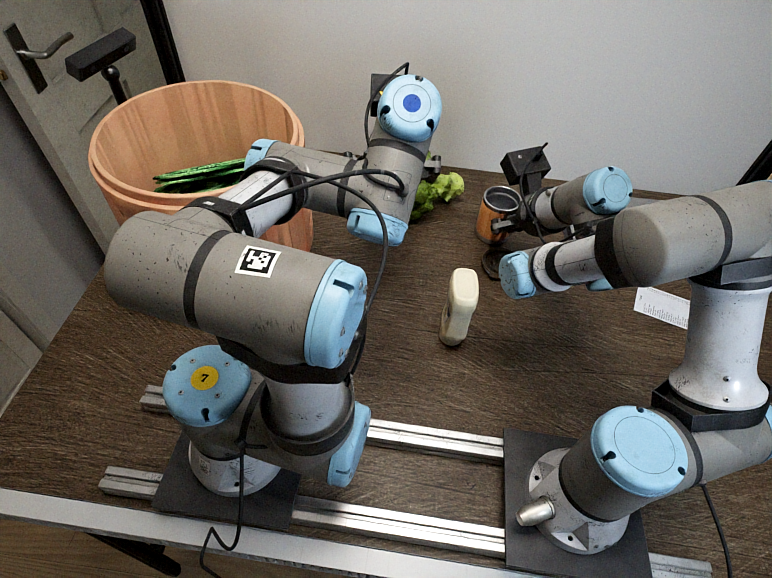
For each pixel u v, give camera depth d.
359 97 1.040
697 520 0.679
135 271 0.322
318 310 0.303
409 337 0.845
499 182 1.116
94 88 1.404
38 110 1.212
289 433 0.455
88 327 0.828
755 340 0.484
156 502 0.628
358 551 0.639
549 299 0.911
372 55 0.966
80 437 0.712
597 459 0.495
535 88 0.972
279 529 0.648
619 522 0.569
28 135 1.371
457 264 0.955
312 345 0.309
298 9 0.917
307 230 0.823
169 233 0.329
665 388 0.571
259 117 0.825
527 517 0.588
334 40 0.953
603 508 0.530
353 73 1.000
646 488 0.467
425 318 0.871
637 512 0.647
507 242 0.998
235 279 0.312
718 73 0.903
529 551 0.612
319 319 0.303
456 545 0.619
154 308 0.332
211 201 0.385
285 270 0.313
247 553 0.632
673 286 0.944
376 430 0.712
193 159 0.886
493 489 0.692
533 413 0.767
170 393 0.501
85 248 1.670
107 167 0.710
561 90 0.968
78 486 0.671
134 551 1.106
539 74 0.949
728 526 0.676
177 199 0.622
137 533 0.641
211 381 0.511
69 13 1.293
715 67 0.896
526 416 0.763
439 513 0.669
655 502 0.692
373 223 0.483
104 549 1.420
